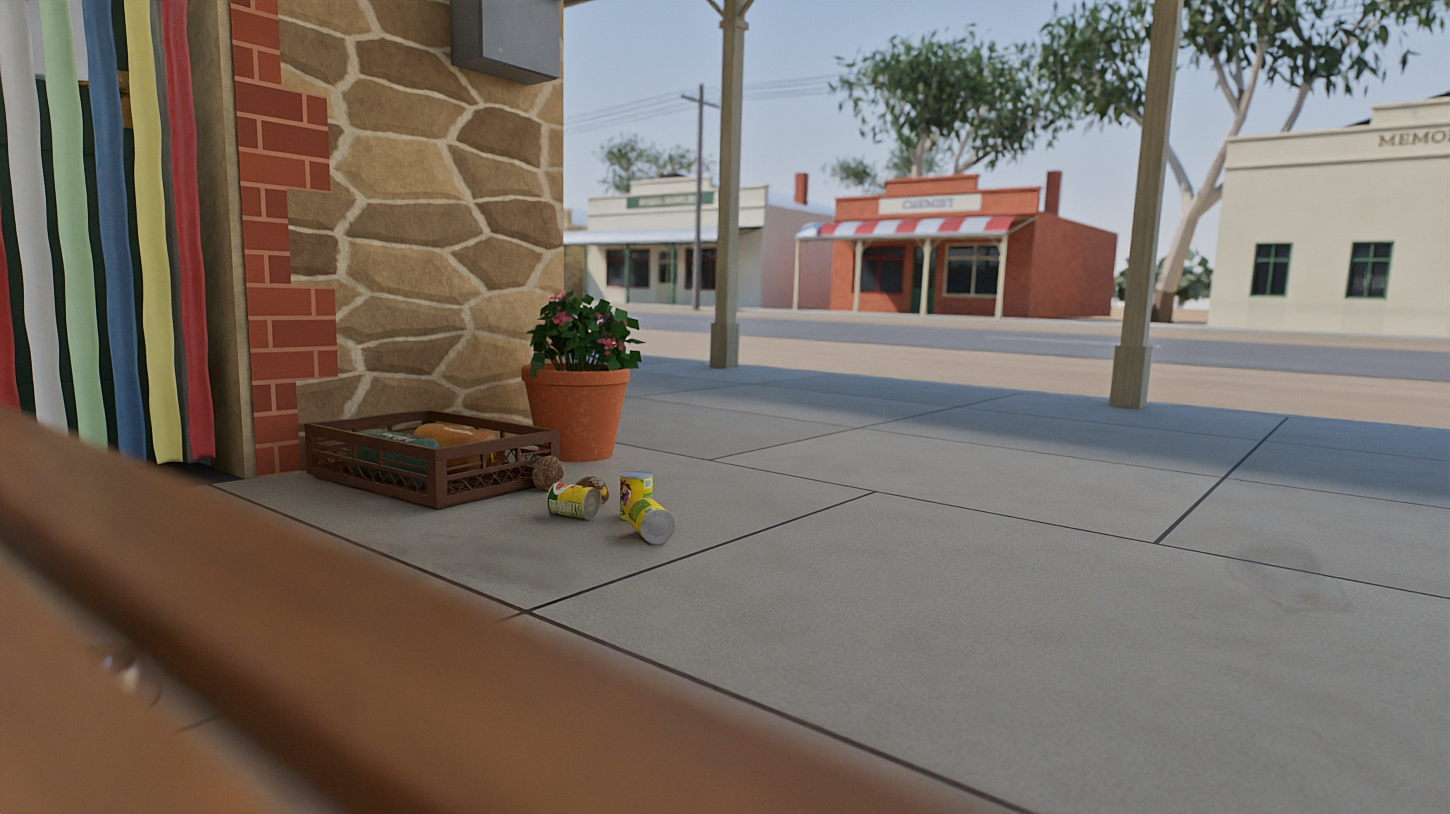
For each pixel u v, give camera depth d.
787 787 0.141
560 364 2.791
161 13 2.242
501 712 0.164
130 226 2.326
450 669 0.181
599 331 2.621
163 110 2.272
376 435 2.215
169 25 2.057
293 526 0.284
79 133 1.929
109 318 2.019
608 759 0.148
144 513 0.295
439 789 0.140
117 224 2.018
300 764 0.168
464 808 0.135
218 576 0.234
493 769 0.144
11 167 1.840
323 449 2.307
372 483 2.109
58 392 1.958
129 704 0.163
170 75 2.066
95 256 2.283
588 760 0.148
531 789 0.139
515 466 2.159
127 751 0.146
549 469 2.172
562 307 2.554
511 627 0.205
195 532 0.274
